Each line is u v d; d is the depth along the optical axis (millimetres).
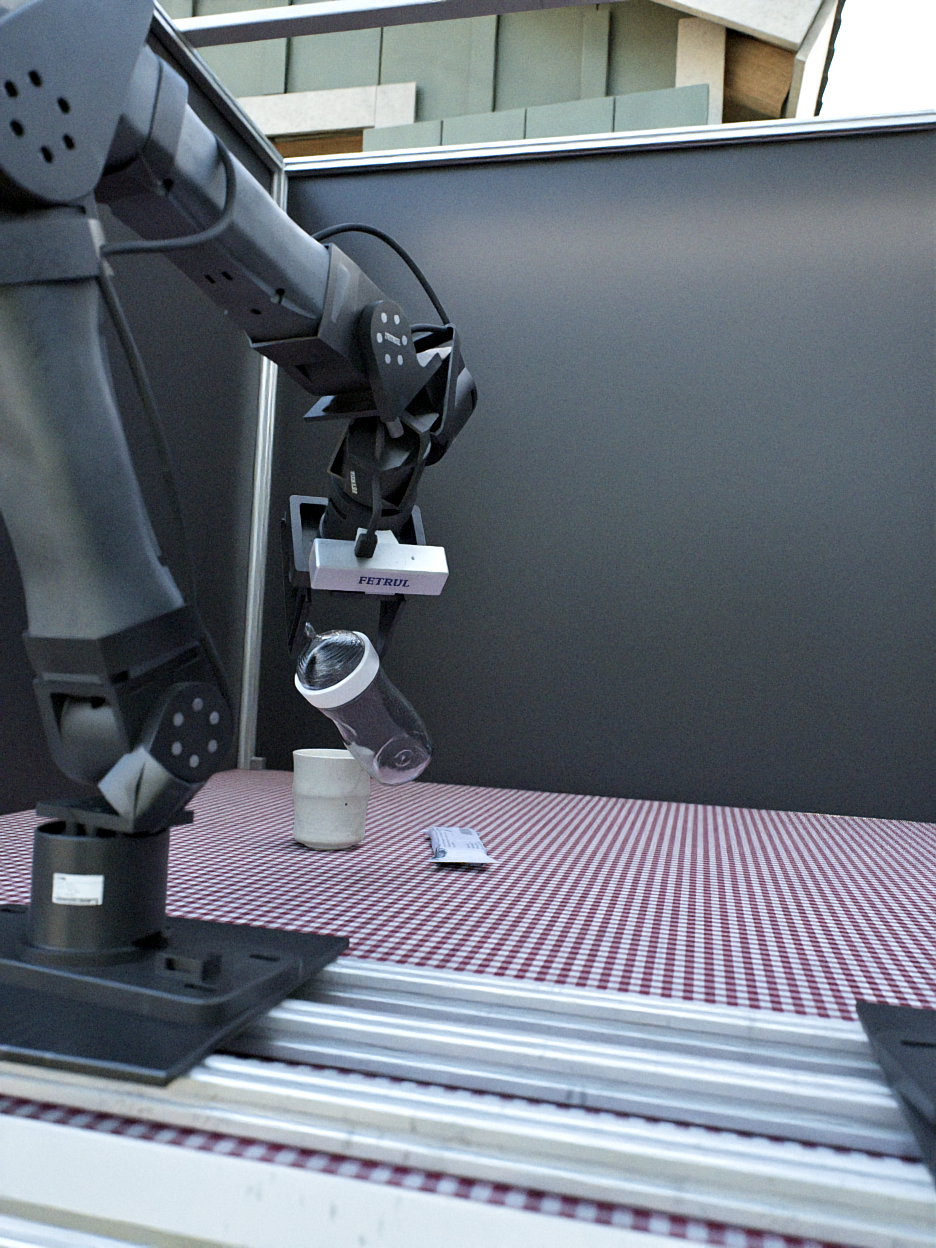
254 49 1839
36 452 406
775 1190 312
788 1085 380
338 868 824
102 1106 370
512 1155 336
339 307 562
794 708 1327
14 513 427
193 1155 347
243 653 1501
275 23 1197
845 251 1338
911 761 1290
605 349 1409
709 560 1362
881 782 1298
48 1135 361
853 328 1331
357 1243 332
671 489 1379
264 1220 340
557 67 1703
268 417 1508
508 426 1438
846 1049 437
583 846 986
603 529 1399
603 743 1386
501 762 1419
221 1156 346
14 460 414
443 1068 410
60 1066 358
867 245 1331
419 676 1454
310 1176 337
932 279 1310
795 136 1353
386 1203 330
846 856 1006
